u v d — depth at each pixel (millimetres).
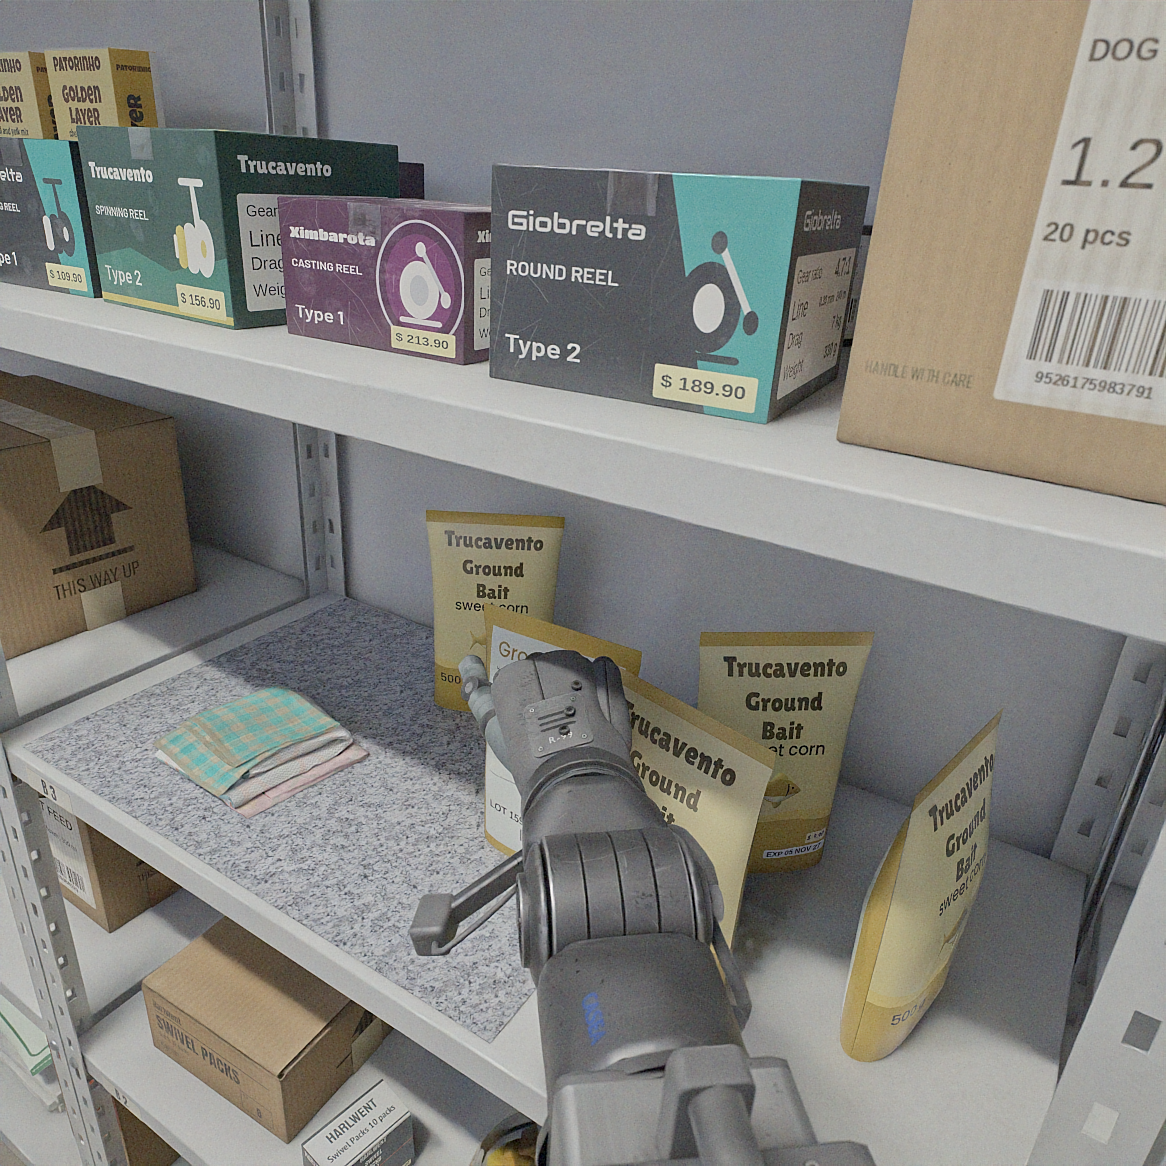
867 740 851
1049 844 788
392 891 695
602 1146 252
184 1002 957
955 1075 576
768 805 700
